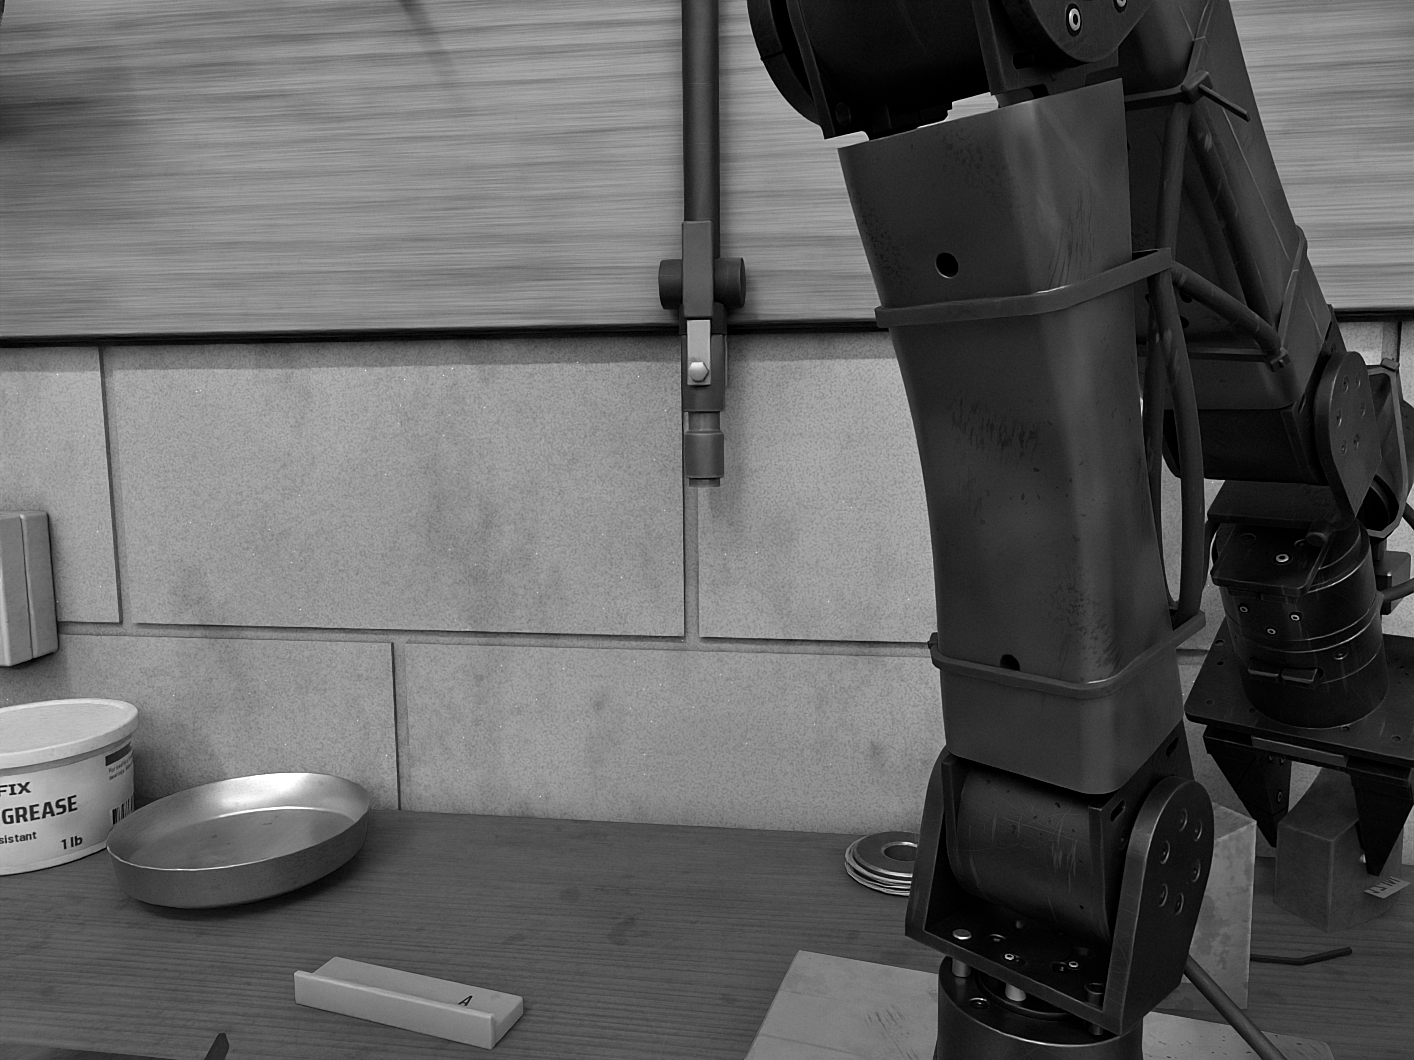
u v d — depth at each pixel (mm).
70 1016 461
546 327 640
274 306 659
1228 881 451
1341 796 540
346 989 457
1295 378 369
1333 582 433
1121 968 298
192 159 655
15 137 672
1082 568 282
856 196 277
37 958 510
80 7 655
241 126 648
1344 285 565
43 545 716
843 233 601
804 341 632
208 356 691
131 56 653
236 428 694
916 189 263
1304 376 374
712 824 677
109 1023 455
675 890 573
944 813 338
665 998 469
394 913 550
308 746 714
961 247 263
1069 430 271
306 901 565
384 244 643
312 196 646
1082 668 288
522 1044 437
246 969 497
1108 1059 308
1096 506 277
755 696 663
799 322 619
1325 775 557
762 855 616
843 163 276
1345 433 395
